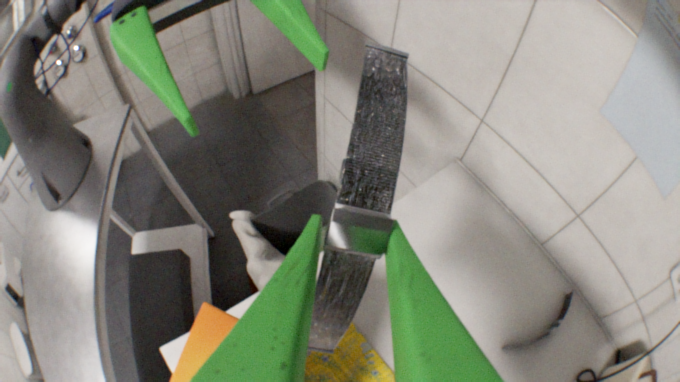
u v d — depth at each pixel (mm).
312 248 92
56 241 371
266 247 847
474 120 406
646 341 177
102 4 844
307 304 73
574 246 330
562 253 355
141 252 1048
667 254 163
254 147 1611
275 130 1693
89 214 425
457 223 410
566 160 298
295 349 57
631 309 233
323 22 591
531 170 356
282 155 1591
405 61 124
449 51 378
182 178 1460
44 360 160
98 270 382
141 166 1483
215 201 1399
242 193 1438
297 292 73
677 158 134
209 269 1196
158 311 833
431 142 513
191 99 1722
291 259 86
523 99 317
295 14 135
